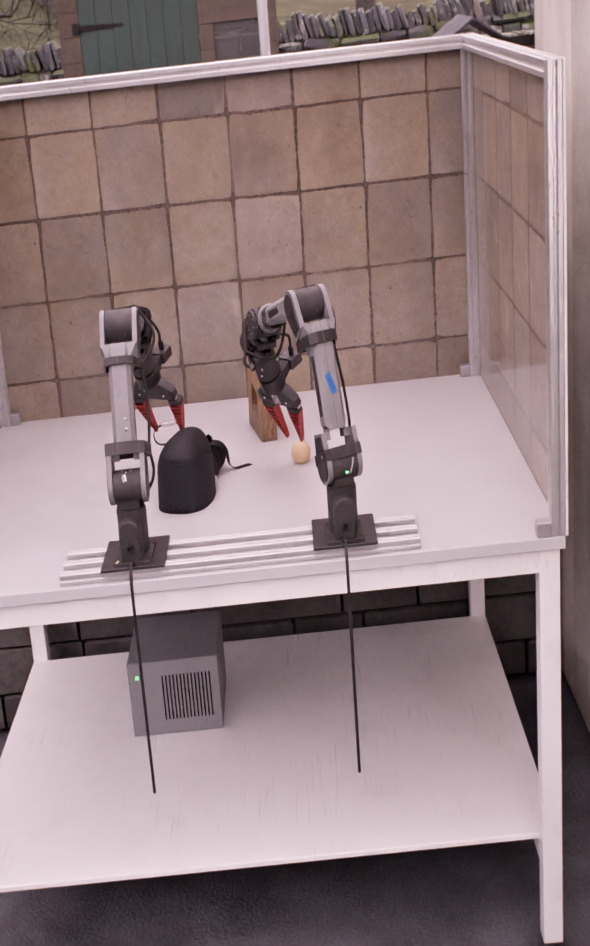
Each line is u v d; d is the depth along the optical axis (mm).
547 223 2294
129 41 7983
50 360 3461
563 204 2277
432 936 2844
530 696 3715
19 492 2999
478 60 3126
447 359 3473
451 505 2655
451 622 3609
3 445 3336
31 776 3114
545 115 2251
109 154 3307
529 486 2705
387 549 2475
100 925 2995
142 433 3306
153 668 3174
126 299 3416
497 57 2697
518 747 3008
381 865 3087
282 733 3172
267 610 3733
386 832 2765
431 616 3749
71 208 3345
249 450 3099
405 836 2746
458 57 3247
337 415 2462
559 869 2684
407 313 3435
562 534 2457
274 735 3167
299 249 3383
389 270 3402
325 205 3350
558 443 2411
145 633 3313
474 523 2559
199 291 3412
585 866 3006
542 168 2439
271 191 3339
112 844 2829
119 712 3348
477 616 3625
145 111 3277
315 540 2493
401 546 2474
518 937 2813
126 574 2487
